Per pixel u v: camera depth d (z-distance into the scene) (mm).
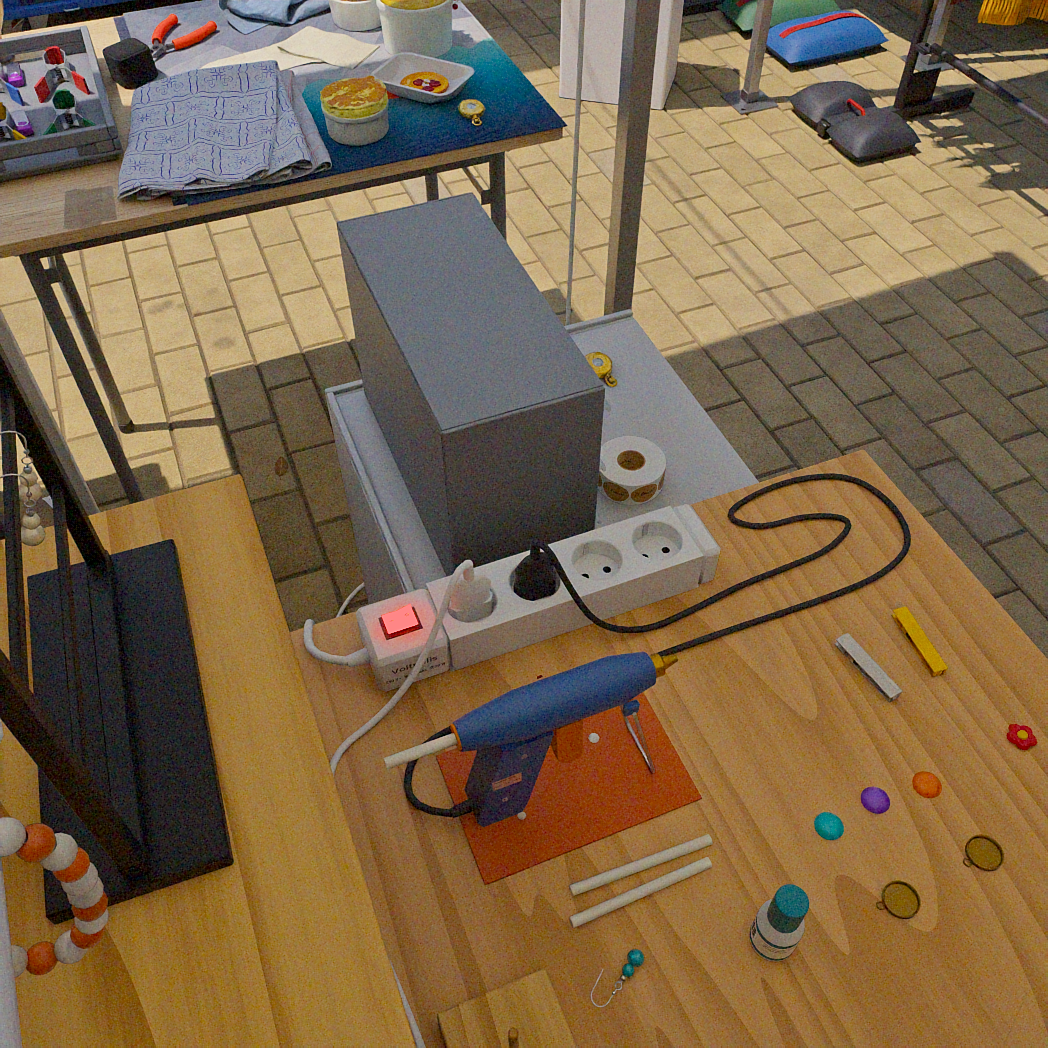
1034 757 718
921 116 2816
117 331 2212
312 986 430
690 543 792
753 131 2766
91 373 2122
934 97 2808
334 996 427
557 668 767
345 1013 423
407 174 1435
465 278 898
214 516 603
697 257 2385
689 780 705
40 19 3035
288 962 436
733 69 3010
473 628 741
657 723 734
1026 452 1964
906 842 677
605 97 2855
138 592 554
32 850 231
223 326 2222
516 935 639
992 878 661
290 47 1534
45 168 1314
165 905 453
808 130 2767
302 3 1628
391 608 752
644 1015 608
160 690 513
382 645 731
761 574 818
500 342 841
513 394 799
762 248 2408
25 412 469
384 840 679
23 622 376
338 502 1883
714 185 2589
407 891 657
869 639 784
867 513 868
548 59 3046
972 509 1868
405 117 1410
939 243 2419
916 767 713
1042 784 704
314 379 2115
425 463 879
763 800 697
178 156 1307
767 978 621
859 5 3296
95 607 535
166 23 1576
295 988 430
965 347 2168
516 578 758
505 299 878
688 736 729
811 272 2346
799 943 635
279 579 1770
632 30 1210
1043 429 2006
